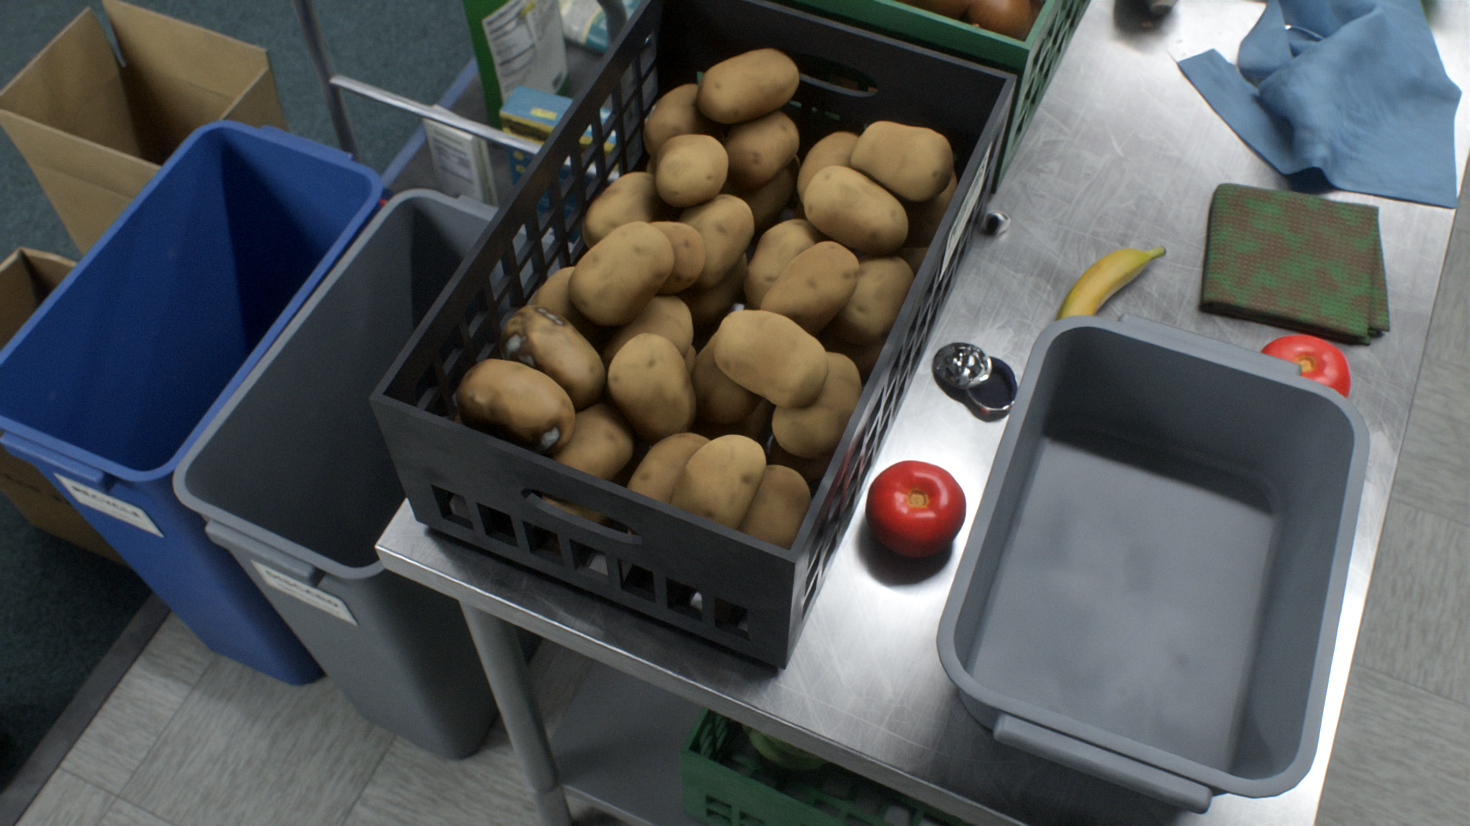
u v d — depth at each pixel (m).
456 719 1.837
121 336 1.693
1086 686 1.086
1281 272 1.296
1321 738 1.069
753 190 1.283
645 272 1.091
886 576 1.140
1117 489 1.180
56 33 2.748
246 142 1.727
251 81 1.958
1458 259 2.468
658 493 1.051
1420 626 2.091
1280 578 1.114
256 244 1.879
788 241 1.178
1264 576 1.137
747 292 1.182
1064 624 1.114
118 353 1.698
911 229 1.210
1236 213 1.333
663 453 1.066
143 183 1.841
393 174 2.283
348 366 1.679
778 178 1.292
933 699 1.084
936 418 1.222
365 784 1.952
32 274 1.982
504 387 1.040
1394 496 2.210
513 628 1.349
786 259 1.171
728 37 1.269
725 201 1.205
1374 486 1.188
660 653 1.102
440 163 2.171
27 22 2.764
